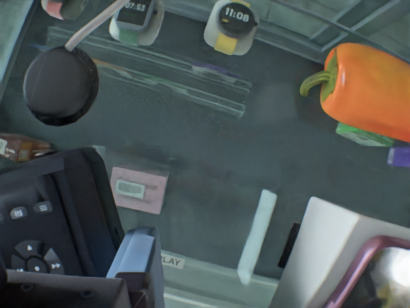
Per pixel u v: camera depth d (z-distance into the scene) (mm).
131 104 604
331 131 621
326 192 621
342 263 117
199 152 610
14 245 118
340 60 130
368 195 626
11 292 70
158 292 110
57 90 144
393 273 109
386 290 111
